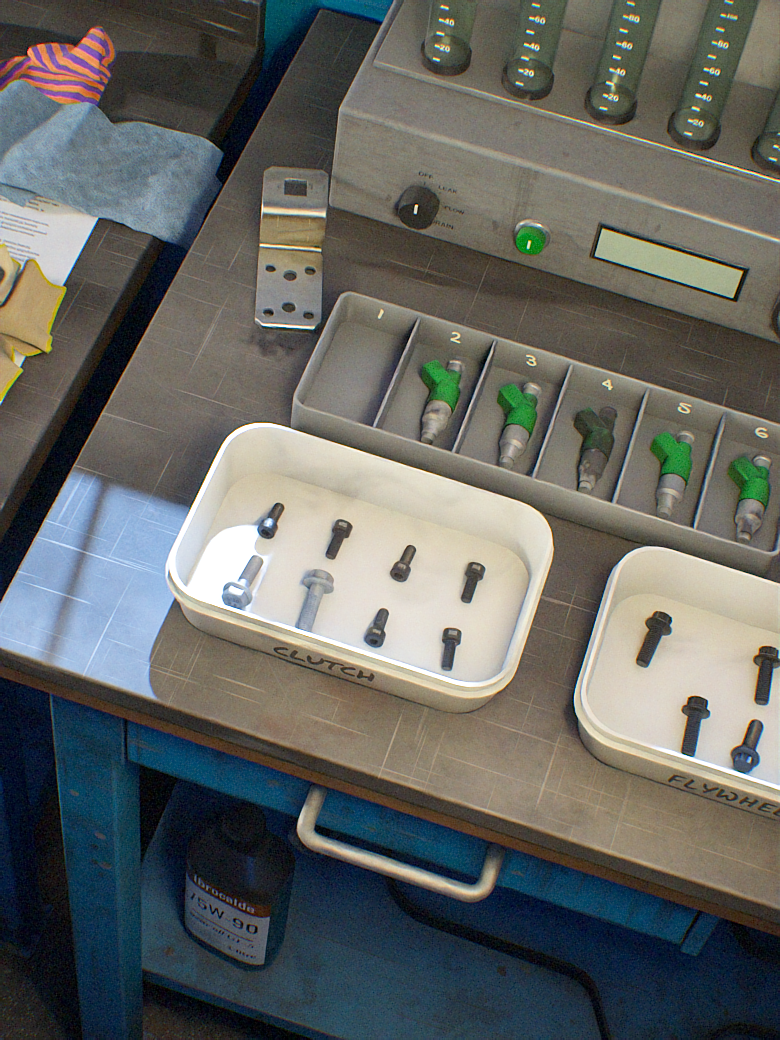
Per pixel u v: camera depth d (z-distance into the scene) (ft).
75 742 4.445
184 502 4.249
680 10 4.604
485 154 4.500
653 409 4.507
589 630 4.160
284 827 6.325
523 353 4.496
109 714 4.277
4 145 4.977
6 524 4.475
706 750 3.996
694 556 4.278
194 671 3.995
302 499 4.272
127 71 5.305
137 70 5.312
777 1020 6.097
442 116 4.548
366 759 3.914
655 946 6.209
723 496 4.403
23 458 4.477
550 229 4.625
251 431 4.192
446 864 4.326
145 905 6.109
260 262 4.680
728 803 3.923
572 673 4.090
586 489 4.323
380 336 4.582
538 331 4.663
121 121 5.183
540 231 4.617
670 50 4.709
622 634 4.147
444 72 4.596
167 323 4.554
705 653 4.140
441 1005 6.014
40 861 6.862
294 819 6.347
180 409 4.404
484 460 4.391
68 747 4.478
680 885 3.859
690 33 4.649
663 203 4.454
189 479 4.288
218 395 4.440
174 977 5.976
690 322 4.735
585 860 3.903
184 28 5.437
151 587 4.107
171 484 4.275
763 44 4.606
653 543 4.287
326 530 4.228
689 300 4.666
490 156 4.500
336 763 3.908
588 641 4.143
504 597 4.172
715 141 4.548
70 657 3.983
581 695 3.867
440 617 4.124
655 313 4.741
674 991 6.122
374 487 4.240
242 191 4.842
